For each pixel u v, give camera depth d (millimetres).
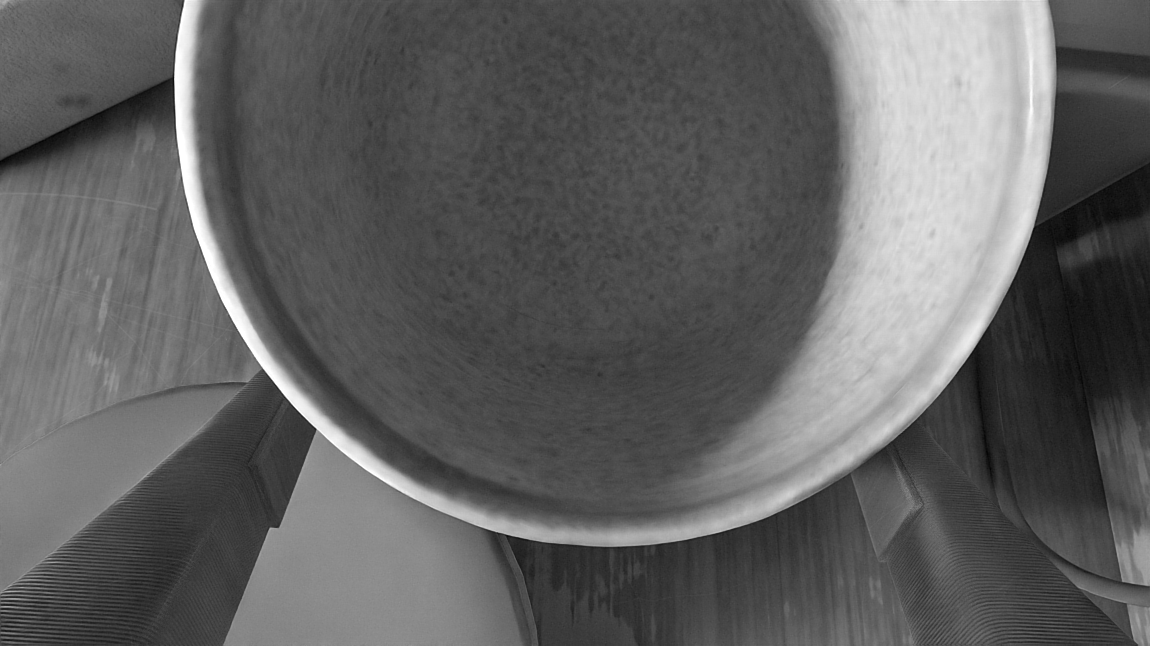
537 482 81
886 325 84
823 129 116
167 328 247
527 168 133
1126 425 261
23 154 259
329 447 117
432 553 114
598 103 131
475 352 120
